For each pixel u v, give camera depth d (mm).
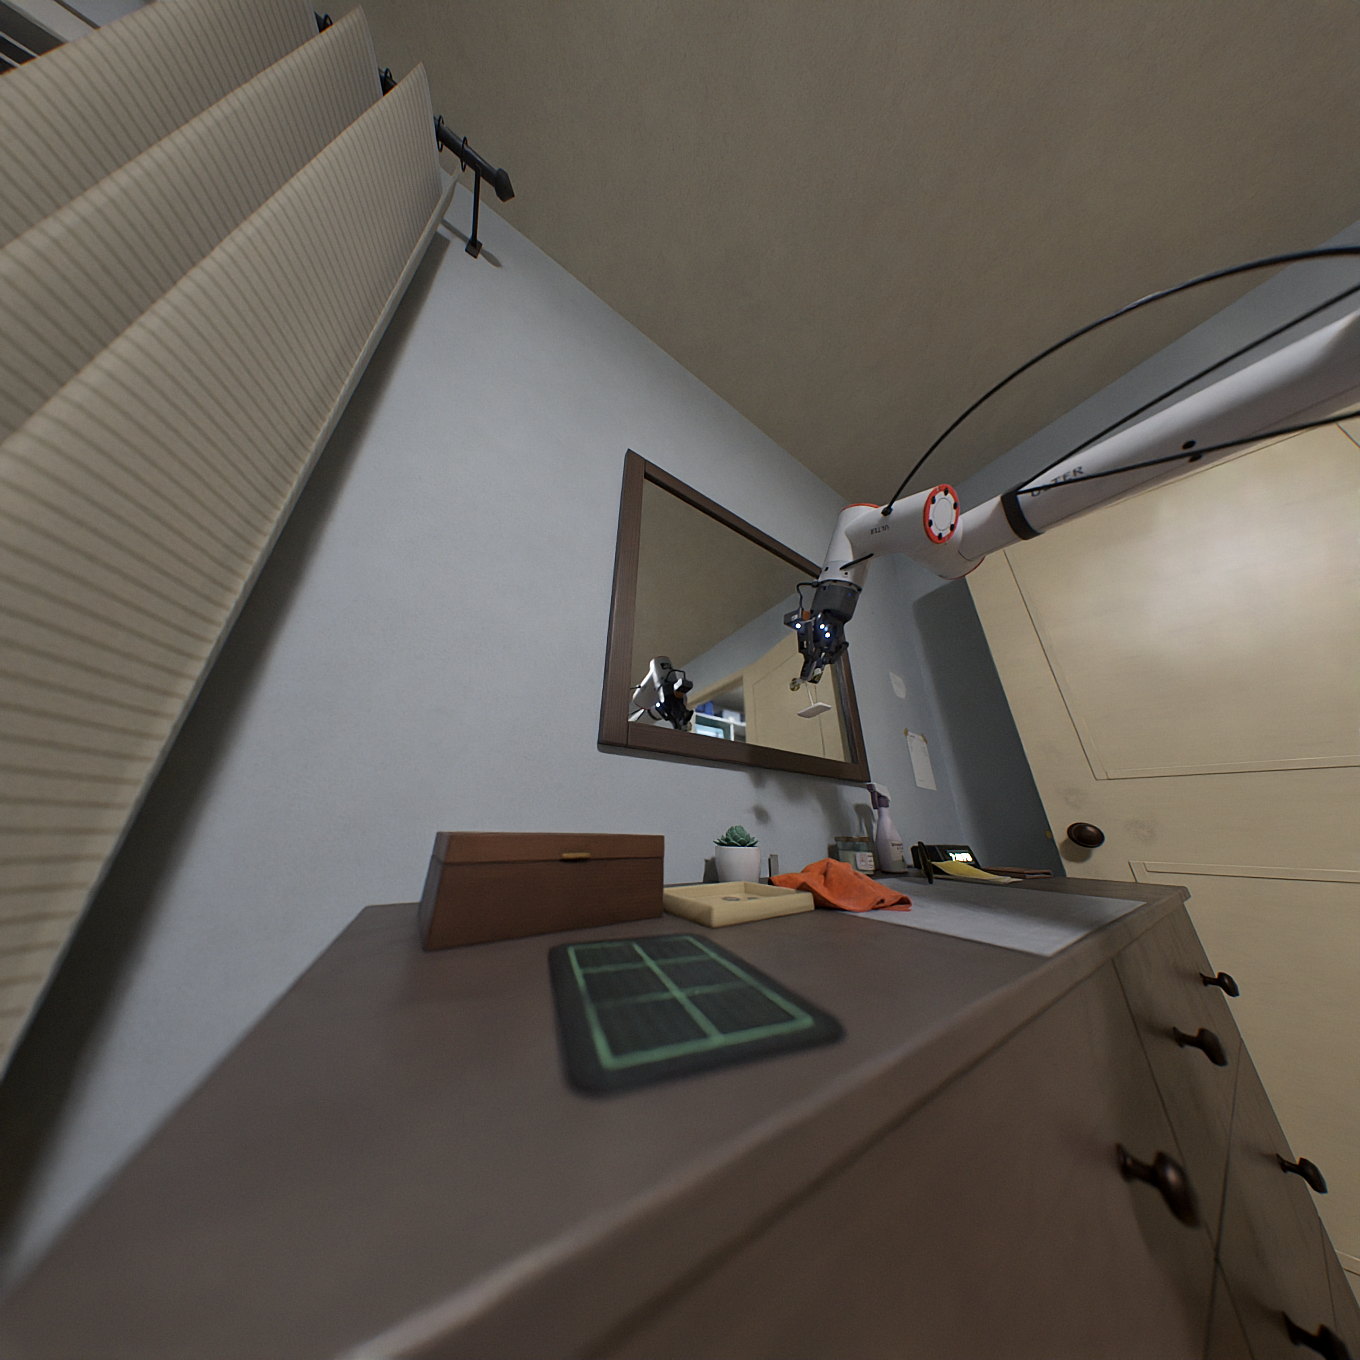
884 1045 156
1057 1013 269
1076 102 756
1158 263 966
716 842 648
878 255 961
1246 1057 608
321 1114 113
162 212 362
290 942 380
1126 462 400
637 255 968
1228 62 715
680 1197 93
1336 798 708
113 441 289
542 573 676
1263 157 813
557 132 800
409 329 673
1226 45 700
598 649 695
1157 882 822
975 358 1164
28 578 253
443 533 596
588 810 594
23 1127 280
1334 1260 527
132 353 297
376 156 532
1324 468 818
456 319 740
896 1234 139
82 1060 301
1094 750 940
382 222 561
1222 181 844
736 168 839
